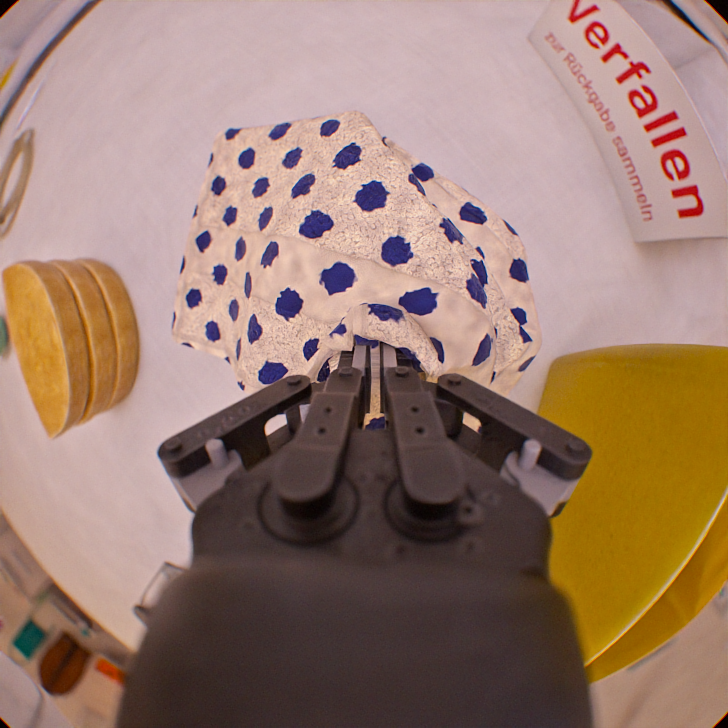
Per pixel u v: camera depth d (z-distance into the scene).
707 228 0.082
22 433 0.255
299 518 0.056
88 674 0.836
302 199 0.134
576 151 0.149
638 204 0.136
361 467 0.072
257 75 0.147
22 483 0.293
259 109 0.156
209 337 0.195
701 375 0.050
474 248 0.139
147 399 0.216
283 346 0.152
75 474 0.254
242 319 0.174
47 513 0.300
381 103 0.153
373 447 0.078
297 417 0.108
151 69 0.138
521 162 0.157
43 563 0.400
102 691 0.788
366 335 0.133
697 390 0.051
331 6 0.123
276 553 0.050
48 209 0.174
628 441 0.084
